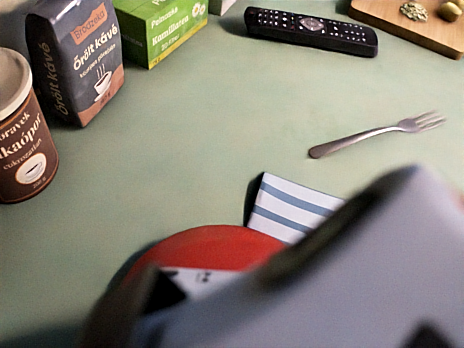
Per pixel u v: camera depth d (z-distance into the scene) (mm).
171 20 437
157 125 407
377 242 69
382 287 67
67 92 347
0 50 289
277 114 436
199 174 378
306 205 369
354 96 470
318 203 372
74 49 319
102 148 382
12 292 291
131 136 395
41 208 337
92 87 370
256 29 499
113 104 417
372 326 65
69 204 343
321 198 376
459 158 434
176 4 429
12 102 259
